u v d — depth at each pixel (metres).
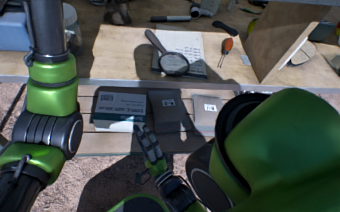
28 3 0.292
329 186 0.131
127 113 0.987
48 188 1.030
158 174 0.604
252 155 0.183
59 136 0.359
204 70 0.551
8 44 0.455
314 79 0.617
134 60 0.536
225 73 0.566
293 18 0.451
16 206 0.280
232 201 0.226
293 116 0.177
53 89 0.350
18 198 0.286
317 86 0.600
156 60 0.542
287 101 0.187
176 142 1.067
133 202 0.824
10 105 1.256
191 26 0.672
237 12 0.779
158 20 0.647
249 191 0.193
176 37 0.615
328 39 0.774
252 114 0.197
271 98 0.199
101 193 1.057
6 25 0.418
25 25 0.430
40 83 0.351
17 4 0.445
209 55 0.600
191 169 0.302
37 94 0.346
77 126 0.401
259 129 0.183
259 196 0.171
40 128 0.358
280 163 0.170
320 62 0.675
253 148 0.183
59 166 0.348
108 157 1.171
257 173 0.182
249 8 0.814
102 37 0.568
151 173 0.614
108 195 1.057
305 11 0.421
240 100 0.266
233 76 0.564
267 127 0.180
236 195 0.212
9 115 1.218
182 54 0.553
